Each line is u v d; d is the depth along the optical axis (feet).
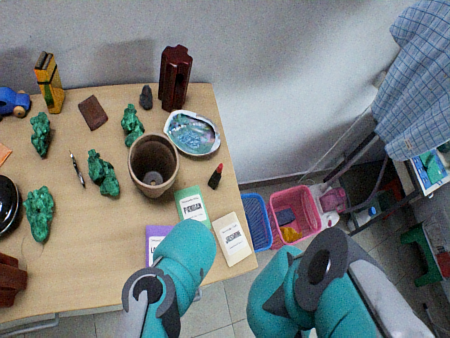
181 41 2.014
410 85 2.174
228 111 3.047
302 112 3.574
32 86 1.710
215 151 2.121
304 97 3.265
